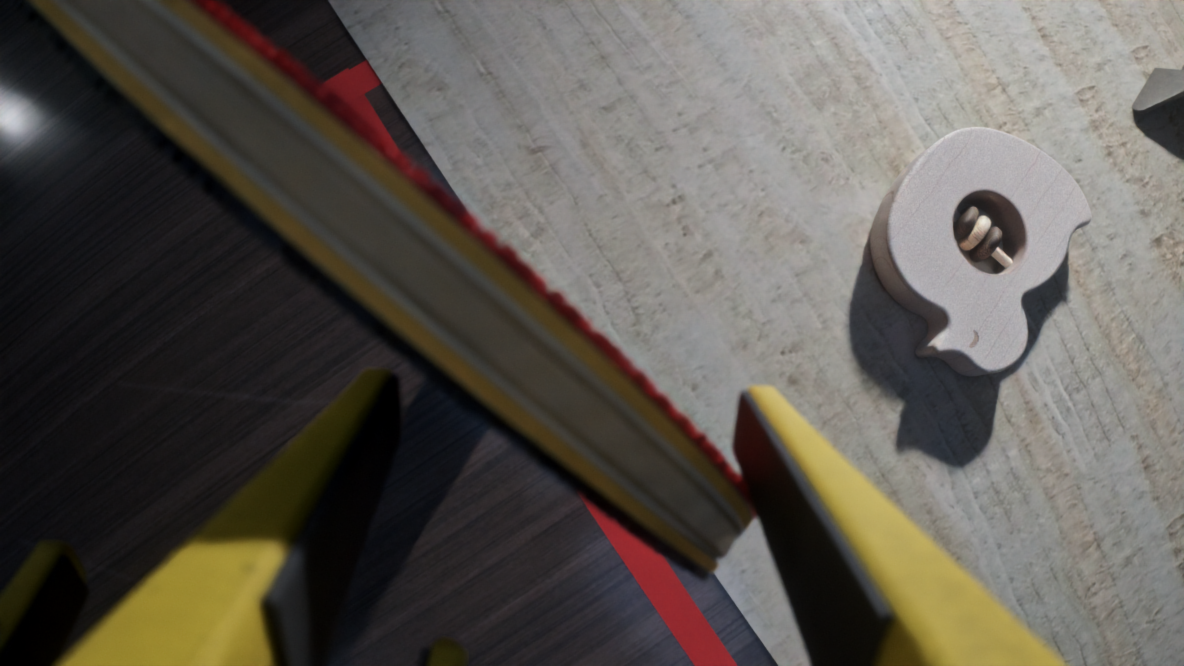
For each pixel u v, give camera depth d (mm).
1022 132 340
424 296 58
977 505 315
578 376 64
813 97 333
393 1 325
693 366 314
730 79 331
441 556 298
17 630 67
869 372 319
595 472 67
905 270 304
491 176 318
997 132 316
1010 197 313
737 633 302
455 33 325
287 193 54
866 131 333
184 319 302
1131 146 345
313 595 58
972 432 319
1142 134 347
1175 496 323
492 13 327
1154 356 331
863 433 315
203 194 309
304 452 69
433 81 321
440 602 296
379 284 56
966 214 313
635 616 300
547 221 317
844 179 329
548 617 298
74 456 290
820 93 333
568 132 322
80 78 311
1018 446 320
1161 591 317
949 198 310
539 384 62
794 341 318
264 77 54
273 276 307
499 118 321
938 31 343
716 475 79
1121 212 339
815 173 328
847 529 63
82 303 299
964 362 307
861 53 338
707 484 78
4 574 280
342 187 55
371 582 295
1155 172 344
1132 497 321
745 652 302
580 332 63
